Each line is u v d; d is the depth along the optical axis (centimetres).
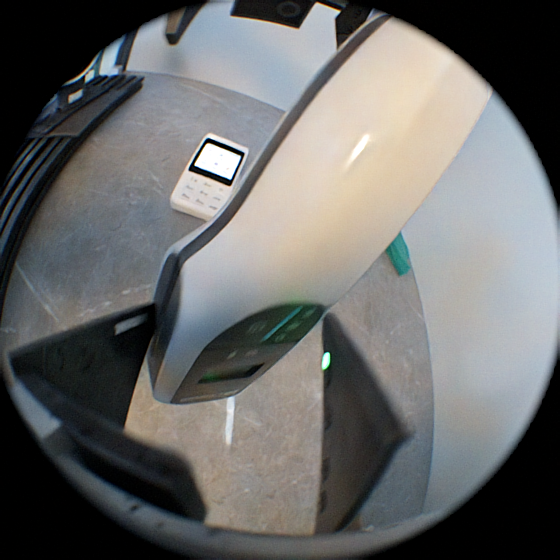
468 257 42.8
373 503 24.2
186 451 17.9
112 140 25.7
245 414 22.9
